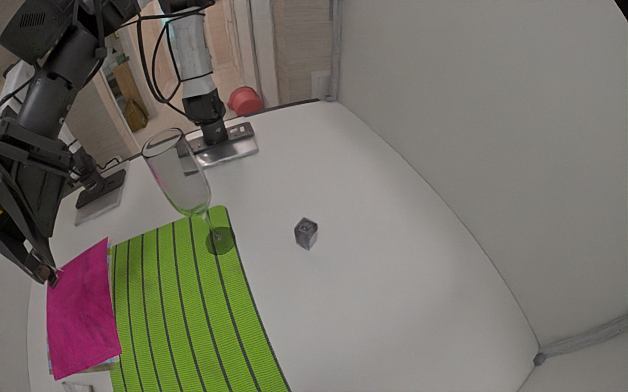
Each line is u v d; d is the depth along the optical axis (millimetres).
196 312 287
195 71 352
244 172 473
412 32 304
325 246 362
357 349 260
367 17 382
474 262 328
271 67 1376
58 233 365
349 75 564
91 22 87
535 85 152
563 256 170
